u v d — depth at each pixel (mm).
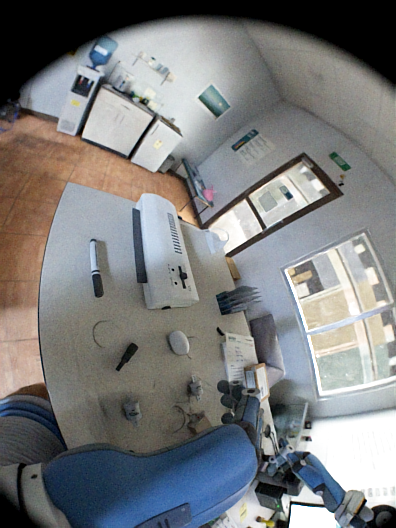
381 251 900
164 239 340
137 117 1061
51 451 247
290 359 1586
